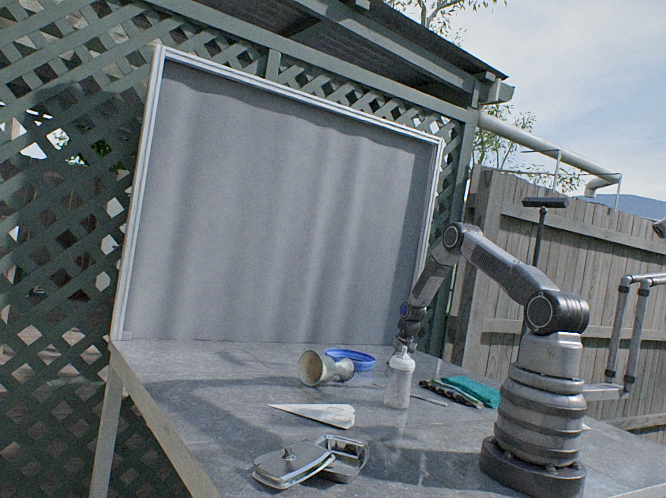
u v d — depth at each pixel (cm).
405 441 115.9
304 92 207.7
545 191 303.0
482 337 284.6
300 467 87.0
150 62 174.6
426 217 230.7
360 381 161.2
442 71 253.0
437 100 245.1
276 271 196.5
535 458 99.8
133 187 164.5
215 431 104.8
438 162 231.4
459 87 260.4
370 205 217.7
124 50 169.8
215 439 100.9
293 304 201.7
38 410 166.0
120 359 149.2
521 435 101.3
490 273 121.2
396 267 229.0
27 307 162.3
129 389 140.3
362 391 150.4
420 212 233.4
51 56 158.7
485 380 190.2
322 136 202.0
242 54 287.2
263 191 190.6
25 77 156.3
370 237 219.1
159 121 168.4
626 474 117.1
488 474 104.0
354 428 119.1
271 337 198.5
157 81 163.6
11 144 155.2
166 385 128.4
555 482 97.0
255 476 88.0
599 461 122.9
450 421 135.4
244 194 187.1
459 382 168.9
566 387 99.9
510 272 114.9
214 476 86.2
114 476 181.1
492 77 265.7
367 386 156.7
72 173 165.7
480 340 264.9
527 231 297.7
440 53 257.7
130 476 257.1
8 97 154.4
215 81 177.3
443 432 126.0
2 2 150.7
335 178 207.4
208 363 154.3
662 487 115.2
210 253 182.2
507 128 300.0
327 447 103.8
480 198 262.4
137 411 341.7
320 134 201.6
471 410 148.6
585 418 159.4
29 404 165.2
